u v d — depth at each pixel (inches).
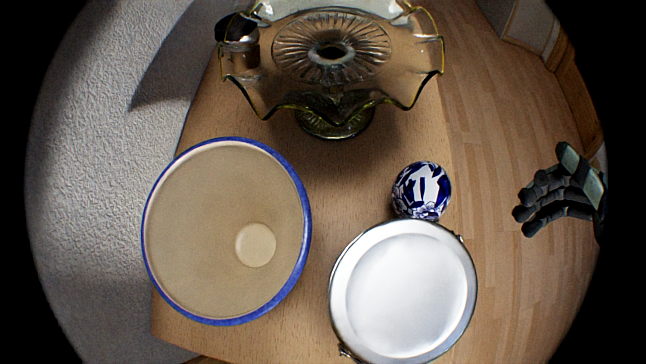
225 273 9.26
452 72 55.69
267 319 10.78
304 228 6.95
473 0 69.98
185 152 8.16
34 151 3.99
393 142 13.28
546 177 4.91
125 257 9.91
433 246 6.00
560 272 35.58
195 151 8.23
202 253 9.21
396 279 5.85
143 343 9.87
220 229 10.44
